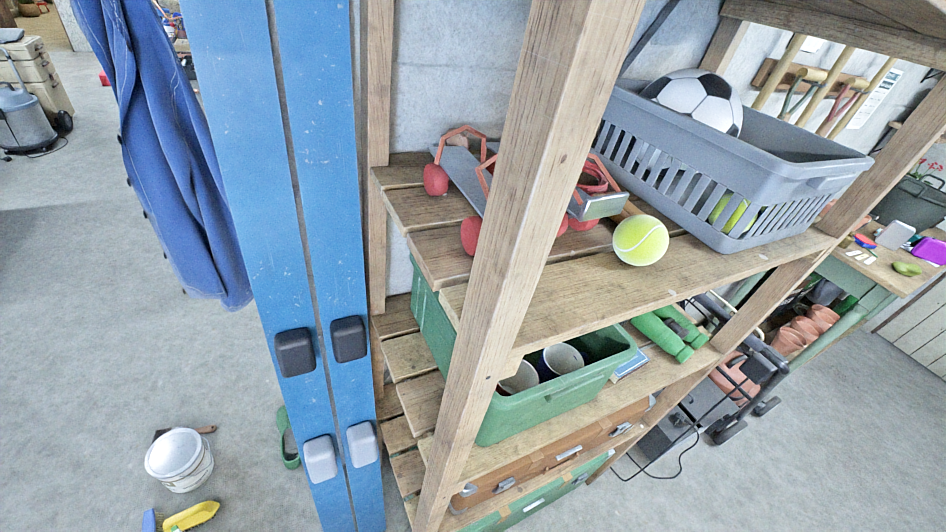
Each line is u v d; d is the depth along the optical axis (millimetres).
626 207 556
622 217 530
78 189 2400
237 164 499
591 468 1211
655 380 782
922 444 1809
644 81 711
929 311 2226
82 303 1723
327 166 556
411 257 719
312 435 845
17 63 2610
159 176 678
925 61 492
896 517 1490
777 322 2140
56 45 4793
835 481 1590
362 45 485
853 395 2012
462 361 359
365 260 734
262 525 1185
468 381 354
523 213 225
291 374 673
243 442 1374
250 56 444
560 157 205
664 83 623
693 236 560
